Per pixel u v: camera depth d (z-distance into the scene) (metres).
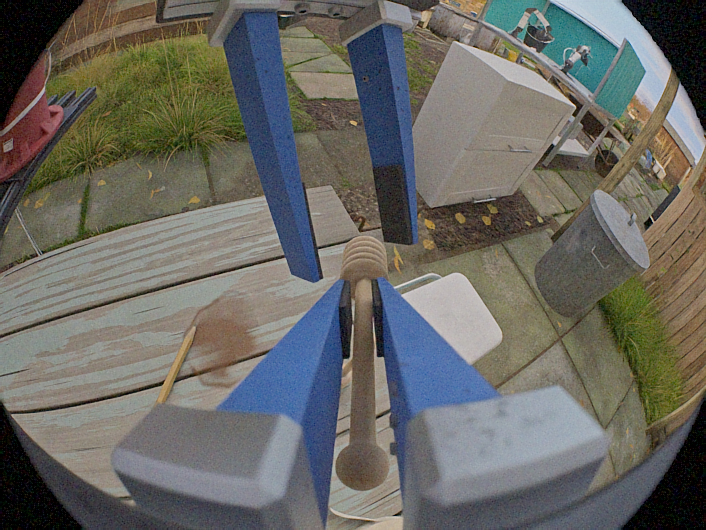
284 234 0.108
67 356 0.224
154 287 0.301
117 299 0.281
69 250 0.283
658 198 4.612
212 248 0.346
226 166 1.395
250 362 0.290
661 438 1.000
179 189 1.251
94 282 0.277
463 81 1.186
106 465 0.185
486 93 1.110
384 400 0.304
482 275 1.444
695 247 1.257
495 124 1.226
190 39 1.896
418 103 2.337
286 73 2.063
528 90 1.089
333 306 0.080
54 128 0.319
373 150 0.130
